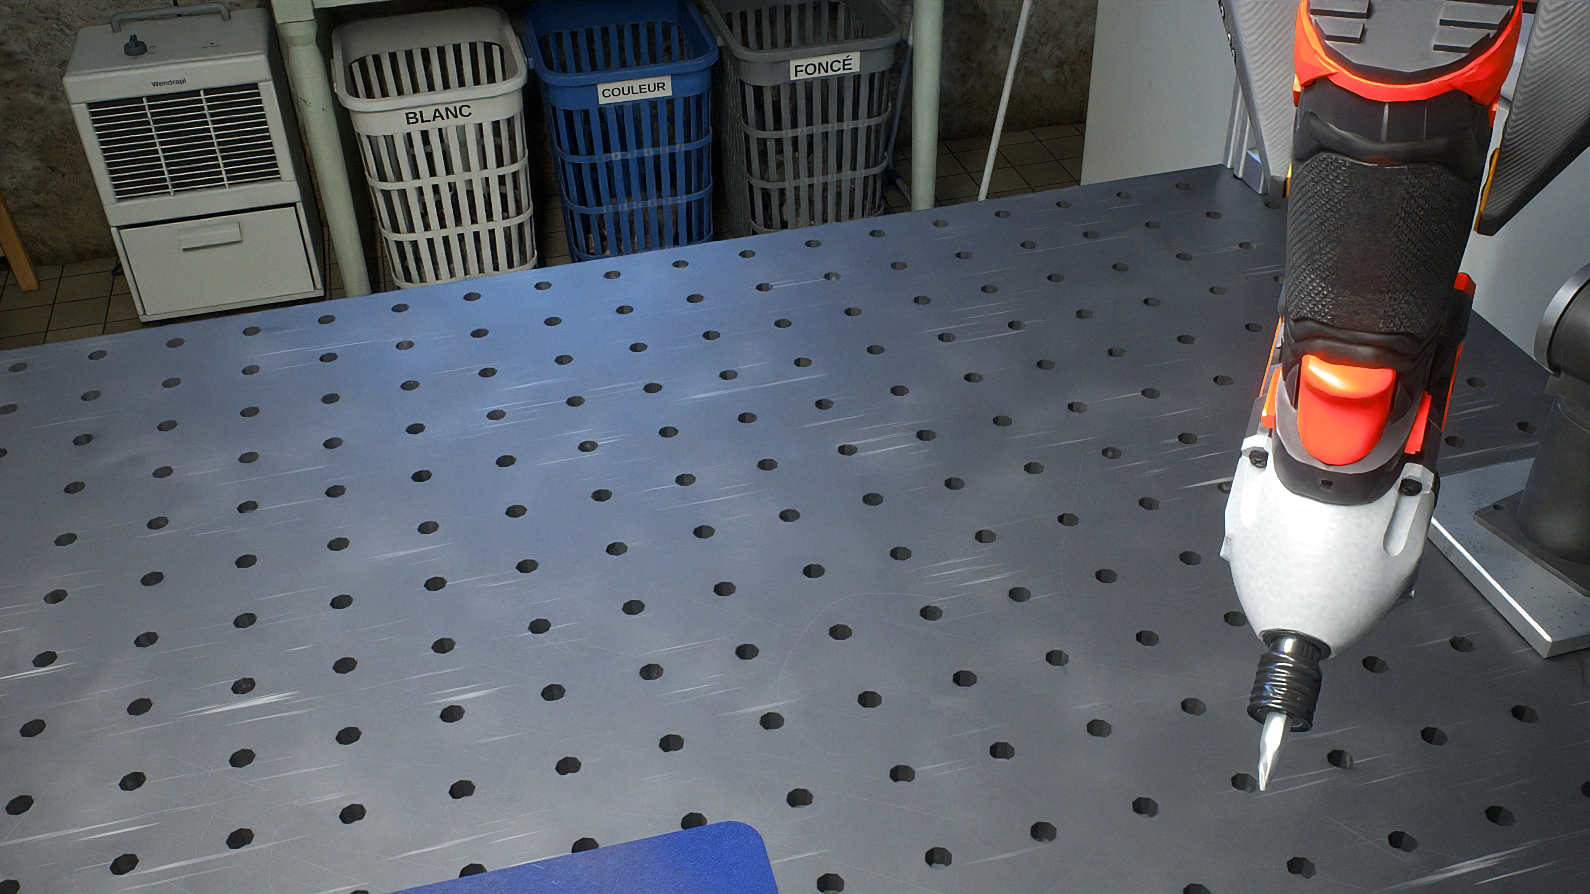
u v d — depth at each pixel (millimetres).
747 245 1161
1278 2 443
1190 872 687
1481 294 1654
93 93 2469
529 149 3067
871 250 1151
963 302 1088
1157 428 960
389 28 2670
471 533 891
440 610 839
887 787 731
